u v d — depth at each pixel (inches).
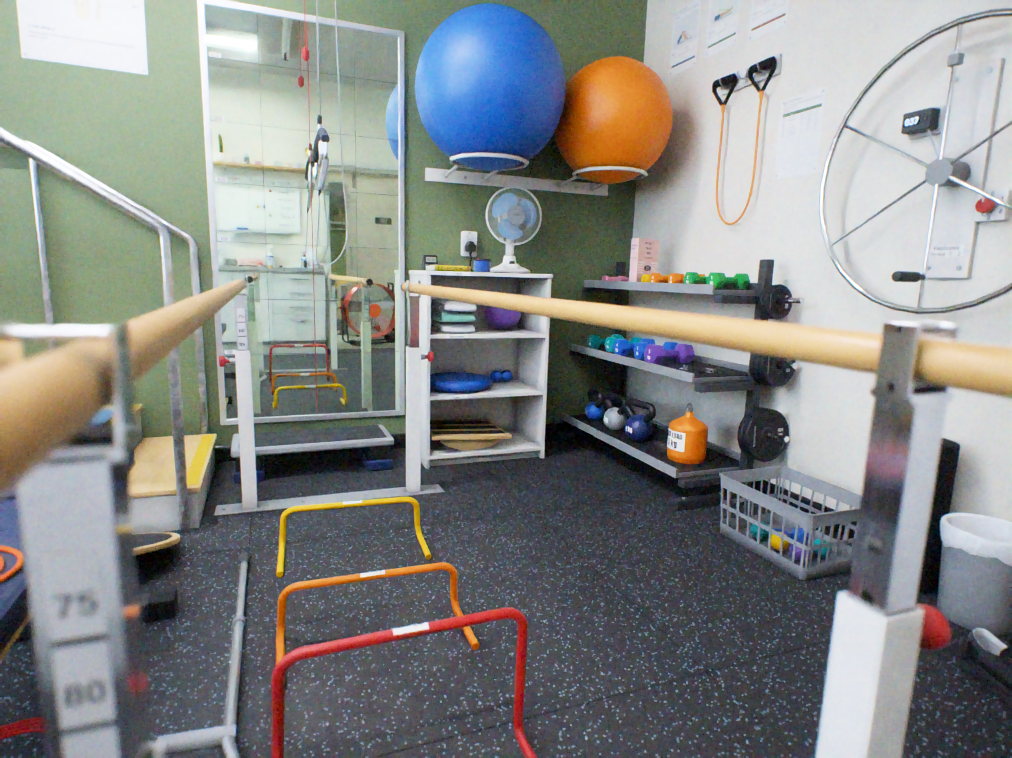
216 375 108.53
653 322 33.77
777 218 95.87
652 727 48.25
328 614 62.76
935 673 56.05
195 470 87.71
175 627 59.72
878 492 21.47
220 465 108.82
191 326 25.11
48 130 93.94
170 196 101.27
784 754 45.88
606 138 104.03
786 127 93.52
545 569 73.74
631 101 101.78
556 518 89.41
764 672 55.49
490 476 107.14
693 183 114.37
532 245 125.92
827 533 86.85
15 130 92.51
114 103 96.35
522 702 45.62
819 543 77.76
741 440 93.12
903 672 22.01
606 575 72.71
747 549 80.90
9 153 92.72
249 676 52.89
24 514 11.49
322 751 44.89
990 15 63.18
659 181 124.21
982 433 69.22
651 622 63.02
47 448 8.84
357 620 61.83
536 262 126.89
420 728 47.43
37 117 93.19
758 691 52.89
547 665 55.56
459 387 110.71
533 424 121.27
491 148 98.26
